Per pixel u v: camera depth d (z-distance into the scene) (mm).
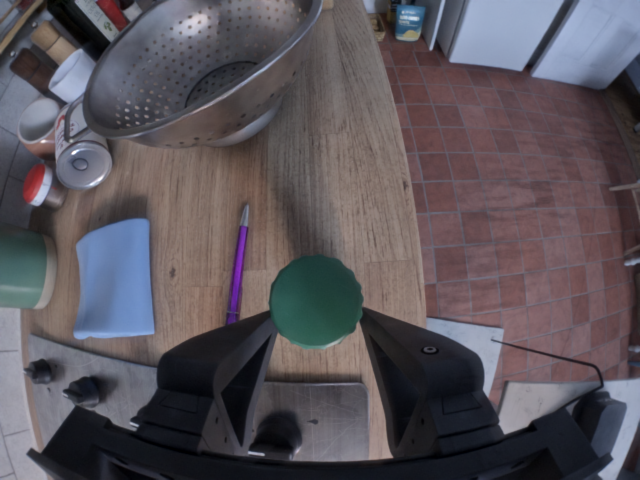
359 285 113
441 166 1149
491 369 918
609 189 952
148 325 218
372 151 237
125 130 144
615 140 993
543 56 987
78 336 212
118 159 289
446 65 1268
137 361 229
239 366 83
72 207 290
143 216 261
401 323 104
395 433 82
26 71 216
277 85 169
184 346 77
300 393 197
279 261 228
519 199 1056
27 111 242
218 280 233
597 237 934
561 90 1126
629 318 791
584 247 942
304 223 232
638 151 936
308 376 205
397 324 103
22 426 215
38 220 304
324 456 182
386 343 96
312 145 247
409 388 95
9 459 159
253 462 50
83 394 196
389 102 246
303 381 204
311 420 190
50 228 292
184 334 227
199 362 68
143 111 233
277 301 115
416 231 216
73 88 234
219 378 68
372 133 241
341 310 111
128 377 220
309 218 232
